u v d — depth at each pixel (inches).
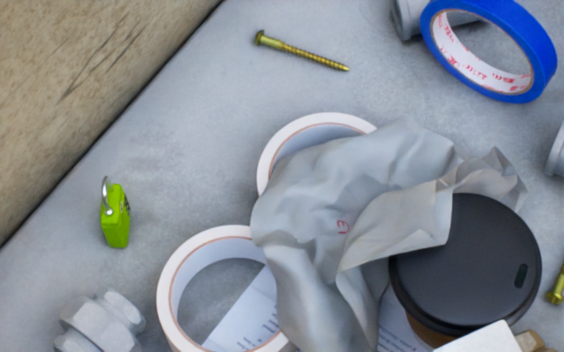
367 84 36.81
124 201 34.29
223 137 36.27
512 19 33.11
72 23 32.34
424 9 34.85
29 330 33.98
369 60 37.16
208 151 36.10
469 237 30.20
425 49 37.24
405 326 33.50
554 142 33.87
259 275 34.34
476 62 36.42
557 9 37.62
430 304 29.53
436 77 36.80
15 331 33.98
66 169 36.20
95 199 35.60
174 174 35.83
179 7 36.67
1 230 34.96
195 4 37.40
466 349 27.15
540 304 33.60
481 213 30.46
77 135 35.68
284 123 36.38
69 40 32.65
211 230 33.68
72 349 31.82
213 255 34.20
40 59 31.99
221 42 37.69
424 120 36.20
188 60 37.47
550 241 34.38
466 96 36.48
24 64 31.50
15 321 34.11
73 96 34.34
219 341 33.57
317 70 37.10
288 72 37.12
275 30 37.78
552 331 33.25
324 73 37.04
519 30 33.09
